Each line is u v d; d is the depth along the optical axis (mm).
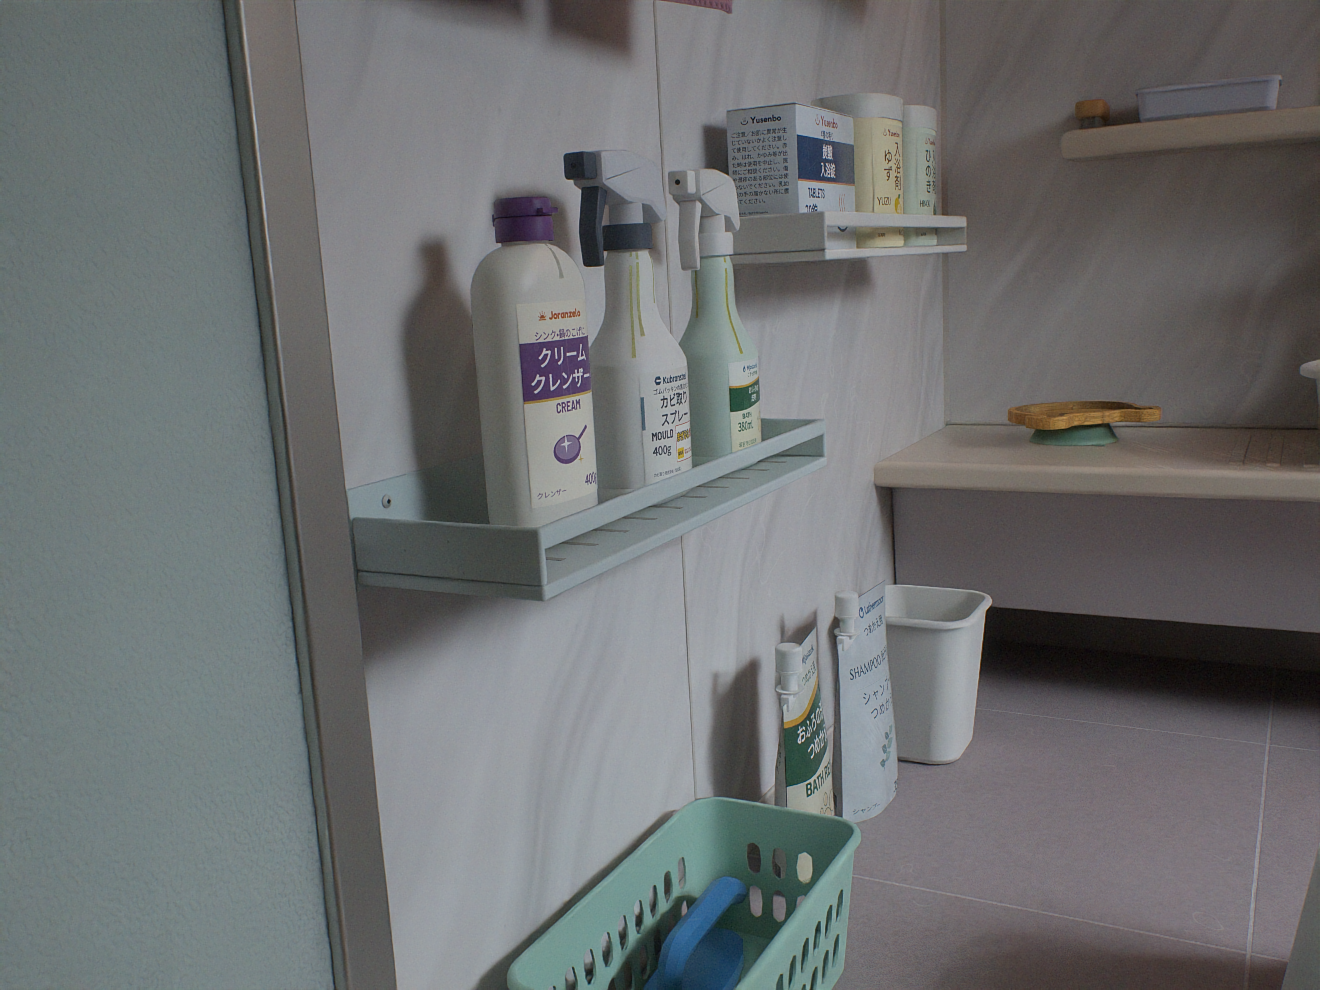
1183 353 1594
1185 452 1418
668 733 1017
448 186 731
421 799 731
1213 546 1374
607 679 923
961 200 1687
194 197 473
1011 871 1106
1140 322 1611
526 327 674
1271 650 1590
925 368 1654
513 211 680
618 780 944
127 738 455
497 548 620
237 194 493
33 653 420
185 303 472
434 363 726
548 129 823
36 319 416
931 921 1030
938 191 1677
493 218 700
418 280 710
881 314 1476
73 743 435
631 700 958
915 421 1622
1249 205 1527
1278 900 1037
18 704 415
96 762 444
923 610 1425
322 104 636
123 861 456
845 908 935
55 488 425
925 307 1643
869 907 1057
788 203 1004
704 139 1032
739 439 910
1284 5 1469
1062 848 1144
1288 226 1512
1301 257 1511
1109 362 1638
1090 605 1457
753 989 769
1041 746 1378
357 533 662
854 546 1421
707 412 902
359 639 556
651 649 984
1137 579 1423
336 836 547
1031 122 1626
